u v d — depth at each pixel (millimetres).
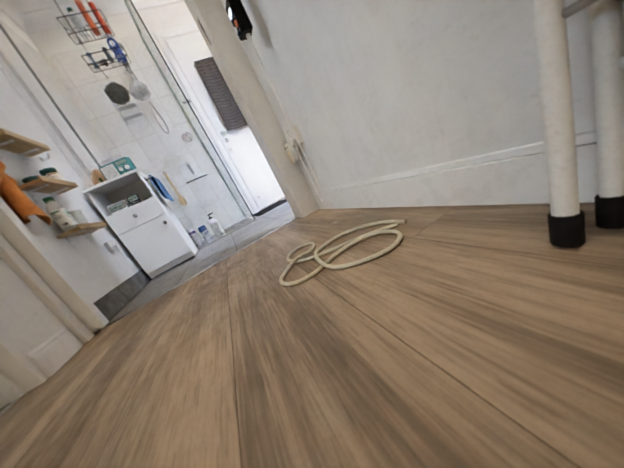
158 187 1531
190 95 2427
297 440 185
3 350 569
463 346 194
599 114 198
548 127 210
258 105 948
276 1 596
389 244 429
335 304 333
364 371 215
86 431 323
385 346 229
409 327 237
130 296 1199
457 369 179
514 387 153
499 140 339
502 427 138
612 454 110
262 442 197
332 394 208
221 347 367
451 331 211
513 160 328
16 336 608
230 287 624
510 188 351
